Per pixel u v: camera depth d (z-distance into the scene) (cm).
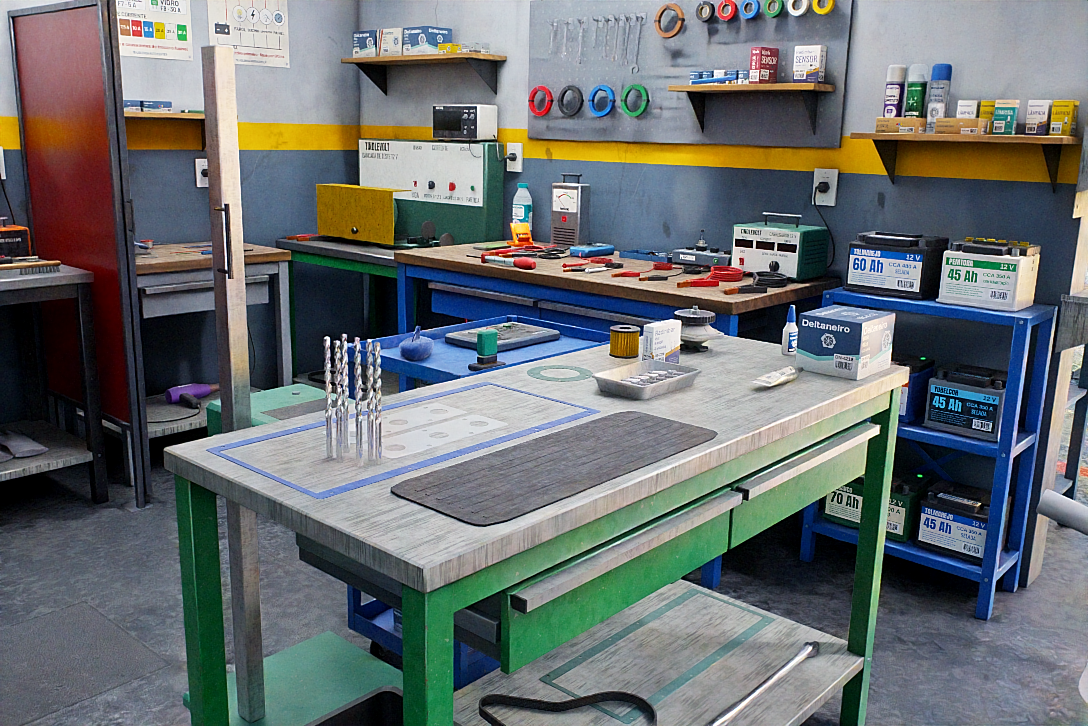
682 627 236.7
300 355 483.7
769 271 315.7
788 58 329.9
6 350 380.4
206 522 150.6
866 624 223.4
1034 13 279.8
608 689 209.6
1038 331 286.5
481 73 414.0
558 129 401.1
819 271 325.7
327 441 145.4
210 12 418.9
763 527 175.6
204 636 153.8
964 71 294.8
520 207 409.6
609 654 223.7
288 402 207.3
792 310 220.0
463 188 426.9
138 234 412.0
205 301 386.0
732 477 164.0
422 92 453.5
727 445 157.8
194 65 417.8
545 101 403.3
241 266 185.8
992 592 284.1
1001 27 286.1
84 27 324.5
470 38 427.9
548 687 209.8
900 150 311.2
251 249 403.4
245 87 437.3
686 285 303.0
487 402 177.6
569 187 386.5
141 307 367.6
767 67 326.7
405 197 453.2
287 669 226.5
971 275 277.8
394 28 433.0
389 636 241.4
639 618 240.6
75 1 323.5
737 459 164.3
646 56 369.0
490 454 148.3
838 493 316.1
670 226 373.9
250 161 445.3
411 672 117.0
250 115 441.4
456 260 353.1
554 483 136.6
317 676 223.9
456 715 199.0
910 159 309.6
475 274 347.5
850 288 302.1
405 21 453.6
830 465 193.1
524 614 127.7
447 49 416.9
